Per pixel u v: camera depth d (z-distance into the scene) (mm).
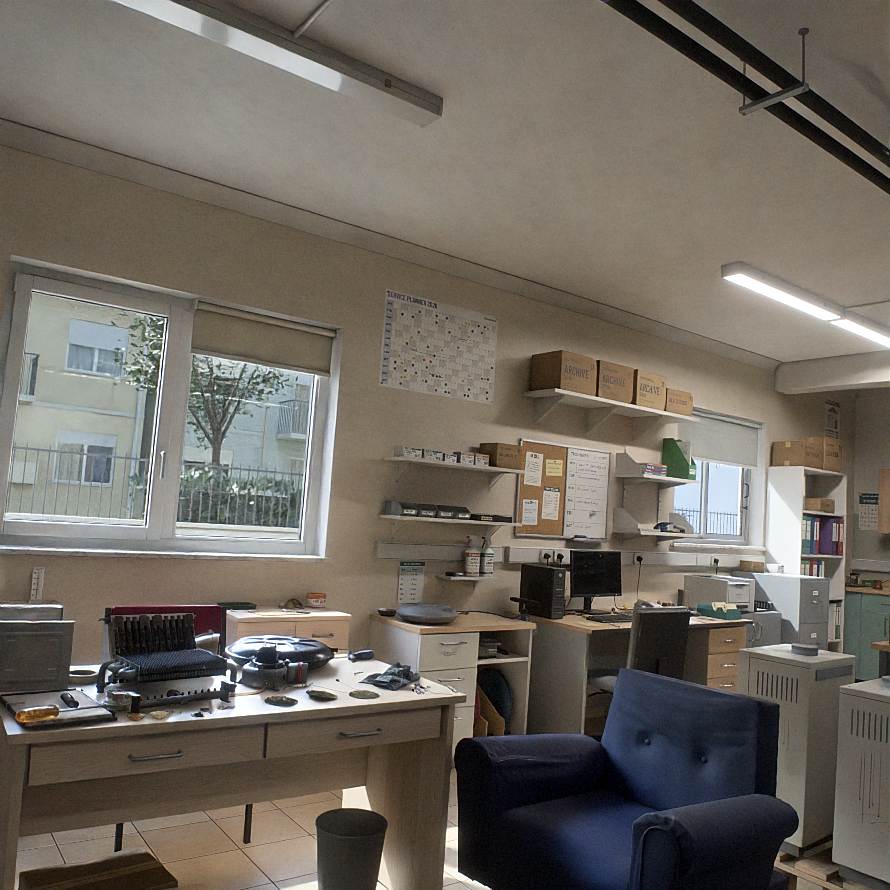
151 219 3610
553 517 5083
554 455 5108
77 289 3494
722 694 2432
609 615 4698
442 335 4601
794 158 3060
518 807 2362
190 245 3718
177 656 2265
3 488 3287
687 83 2599
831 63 2412
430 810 2501
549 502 5066
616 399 5075
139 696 1981
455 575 4465
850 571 7493
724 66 2227
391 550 4295
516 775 2373
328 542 4109
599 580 4996
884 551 7285
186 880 2606
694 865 1800
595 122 2910
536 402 5019
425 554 4431
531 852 2161
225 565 3770
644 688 2632
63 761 1846
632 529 5271
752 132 2887
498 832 2271
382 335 4354
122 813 2345
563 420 5185
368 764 2842
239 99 2918
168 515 3727
